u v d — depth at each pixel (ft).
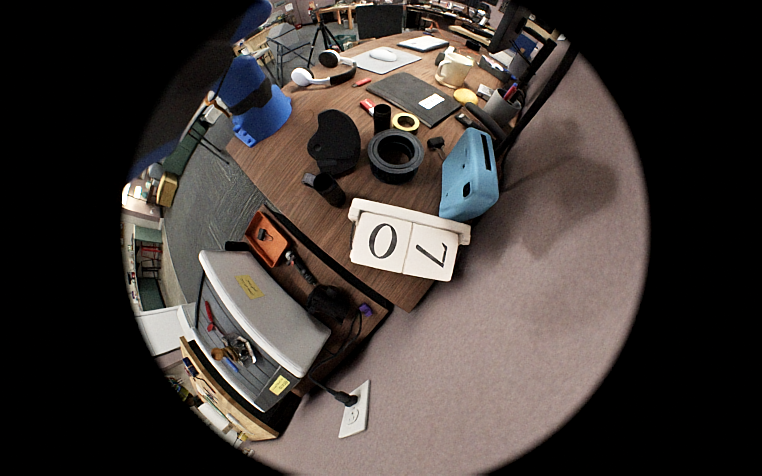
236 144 0.994
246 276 0.926
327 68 1.118
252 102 0.626
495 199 0.557
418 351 0.597
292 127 1.010
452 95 1.090
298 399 1.236
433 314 0.748
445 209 0.824
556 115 0.439
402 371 0.554
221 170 3.465
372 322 1.251
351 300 1.267
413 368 0.518
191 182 3.396
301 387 1.116
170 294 2.652
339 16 4.230
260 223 1.306
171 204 3.161
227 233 3.259
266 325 0.713
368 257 0.607
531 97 0.980
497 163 1.018
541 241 0.377
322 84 1.020
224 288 0.640
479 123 0.942
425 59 1.174
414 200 0.963
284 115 0.968
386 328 1.153
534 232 0.433
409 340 0.740
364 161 0.983
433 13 2.839
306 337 0.893
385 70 1.098
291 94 1.062
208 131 3.708
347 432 0.304
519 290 0.366
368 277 0.909
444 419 0.201
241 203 3.363
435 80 1.113
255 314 0.713
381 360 0.789
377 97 1.055
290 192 0.951
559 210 0.337
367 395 0.533
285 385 0.556
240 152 0.983
